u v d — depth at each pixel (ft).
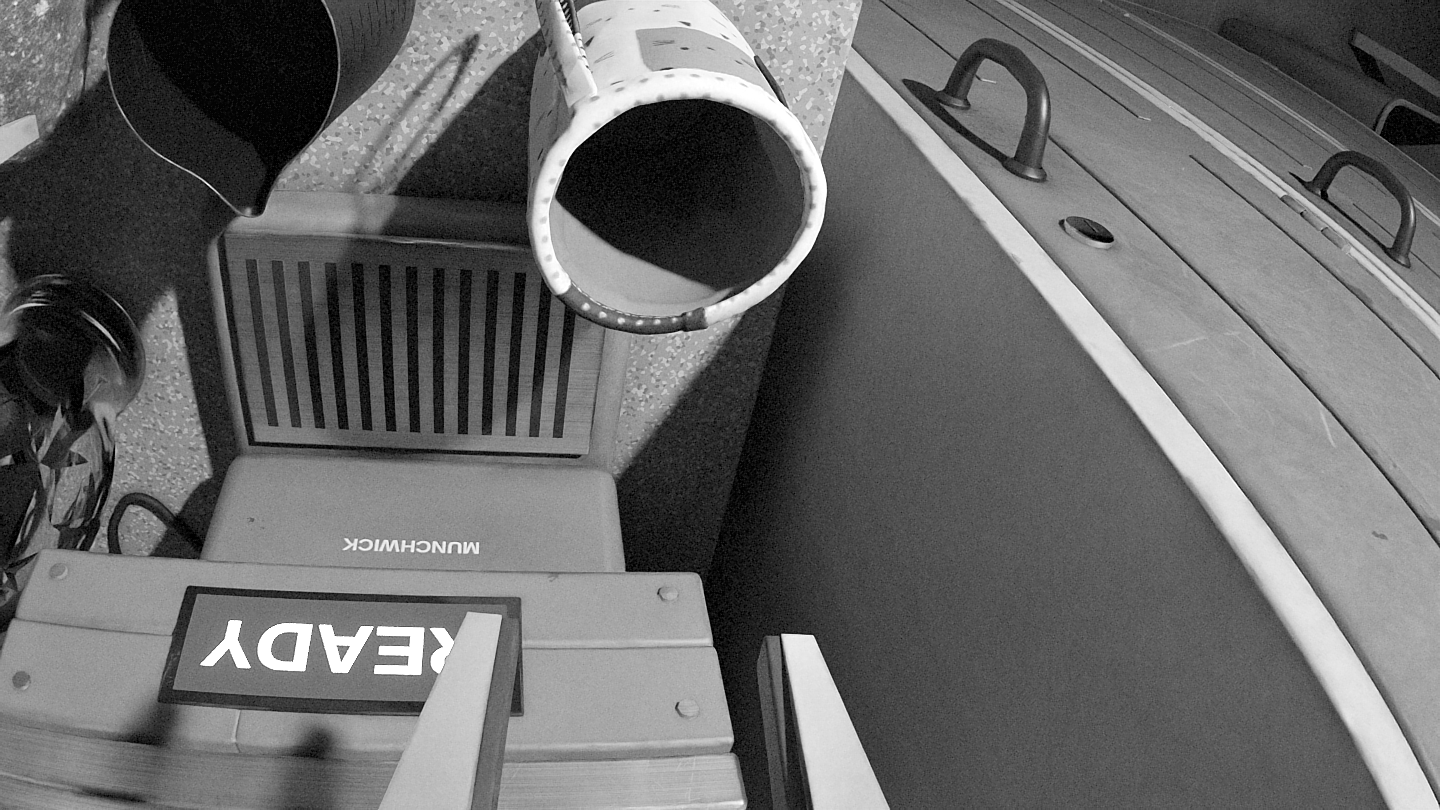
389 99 1.161
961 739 1.055
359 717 0.629
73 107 0.942
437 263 1.199
